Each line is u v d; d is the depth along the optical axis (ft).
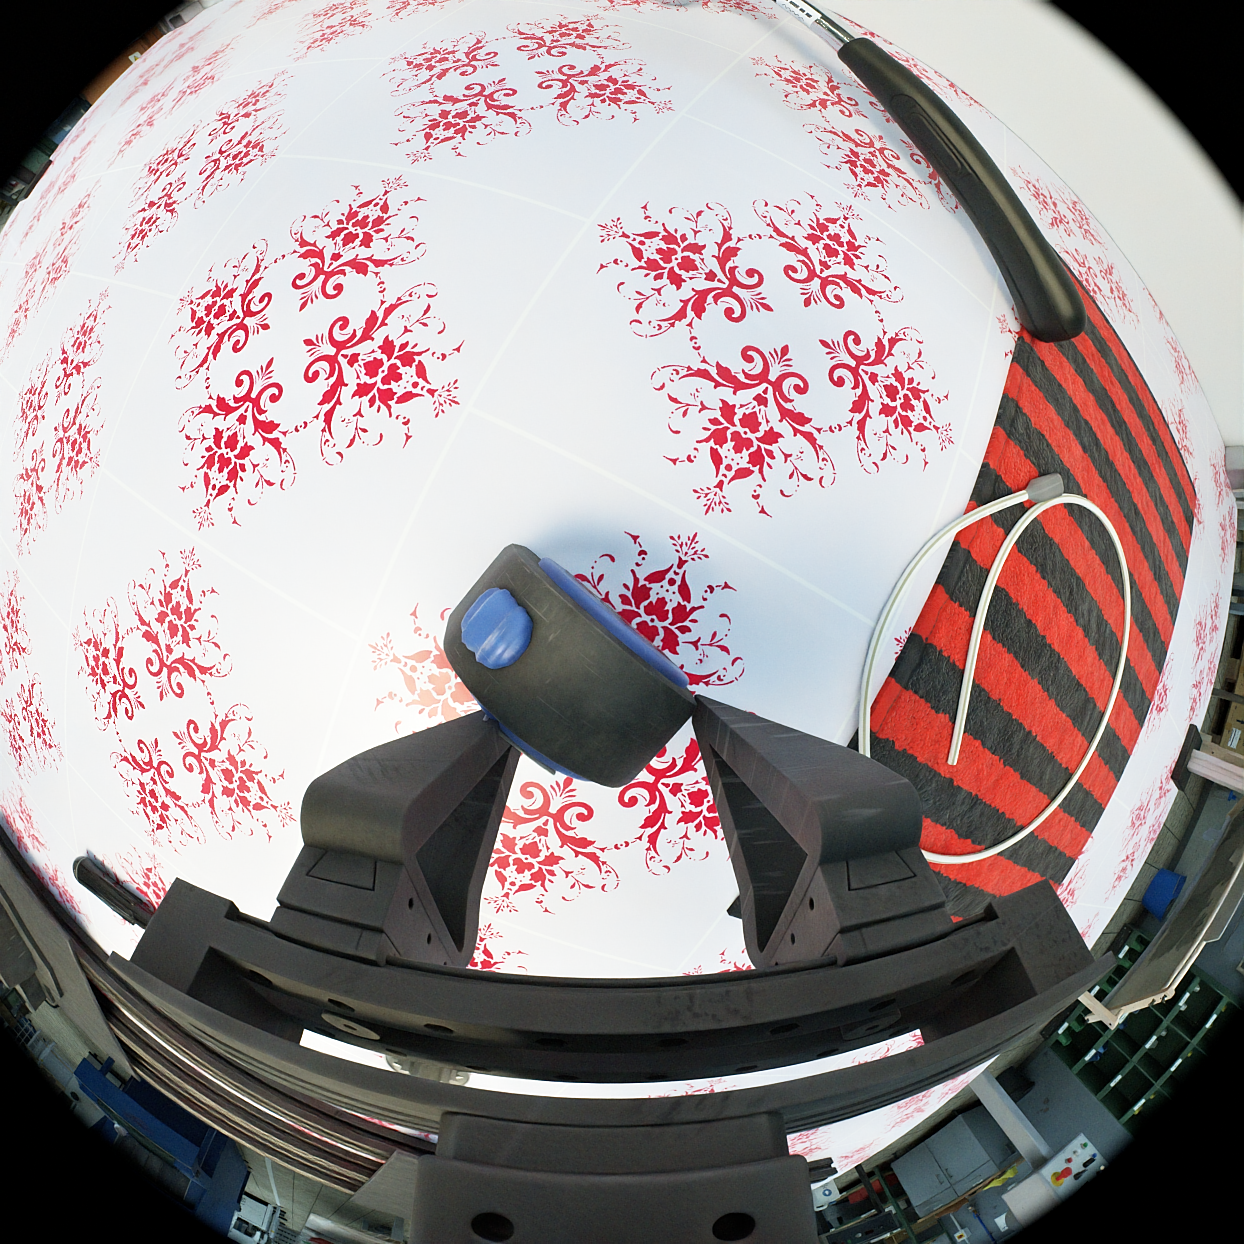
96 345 0.437
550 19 0.440
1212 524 0.716
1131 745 0.706
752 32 0.470
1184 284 0.446
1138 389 0.612
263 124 0.416
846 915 0.185
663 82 0.486
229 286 0.470
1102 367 0.594
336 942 0.166
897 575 0.601
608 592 0.570
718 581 0.580
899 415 0.578
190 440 0.494
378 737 0.564
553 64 0.465
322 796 0.220
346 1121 0.616
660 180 0.514
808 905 0.220
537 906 0.607
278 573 0.530
